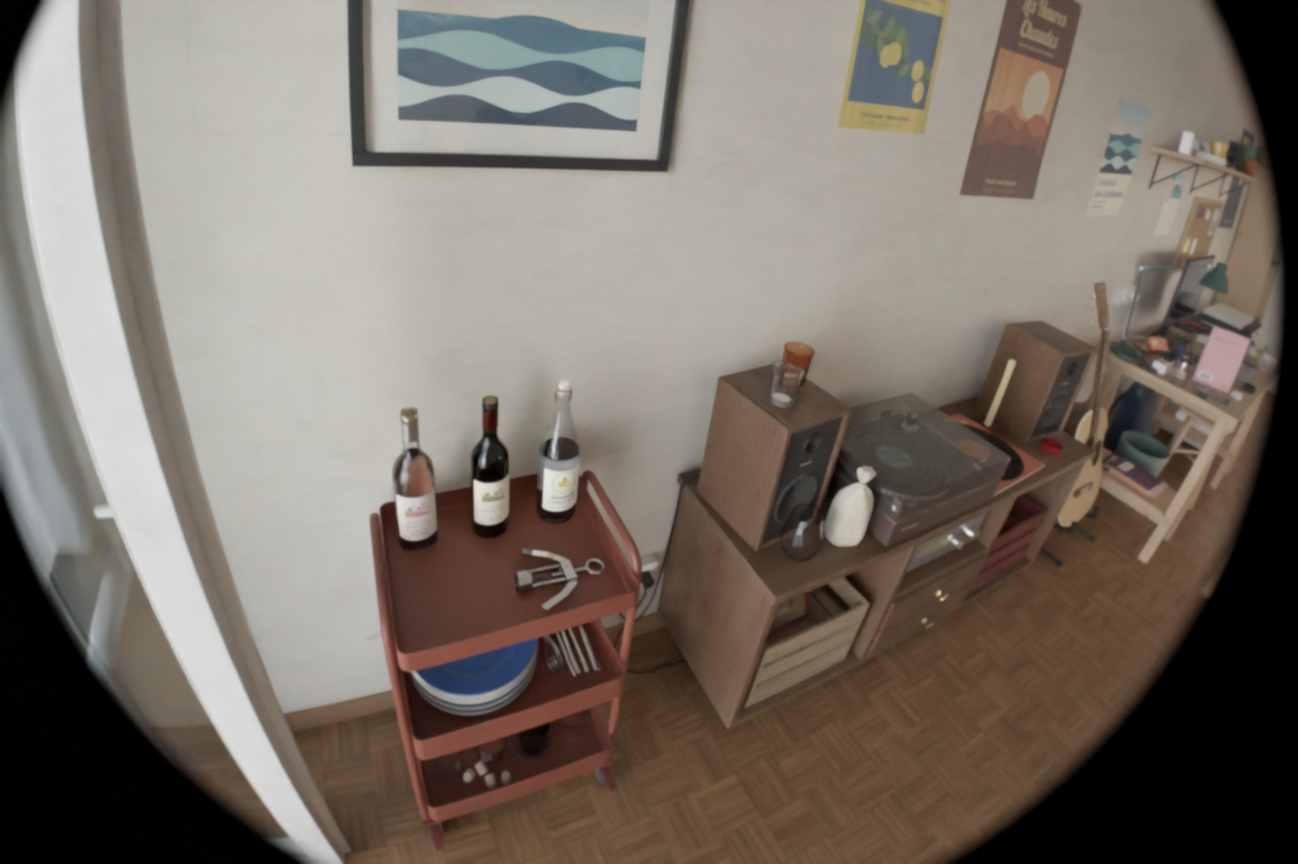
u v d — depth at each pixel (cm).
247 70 76.6
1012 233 172.9
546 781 111.5
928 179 145.8
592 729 126.3
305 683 122.9
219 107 76.7
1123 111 178.5
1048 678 156.2
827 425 120.1
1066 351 162.7
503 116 94.3
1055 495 181.9
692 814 120.4
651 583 150.2
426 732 97.0
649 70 102.0
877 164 135.7
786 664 135.6
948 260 162.8
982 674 158.9
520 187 100.9
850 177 133.6
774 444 115.0
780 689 140.8
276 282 89.3
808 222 133.3
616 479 138.9
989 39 136.6
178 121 74.9
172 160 76.4
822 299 145.5
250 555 105.0
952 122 141.8
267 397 95.5
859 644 151.5
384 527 108.4
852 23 117.2
